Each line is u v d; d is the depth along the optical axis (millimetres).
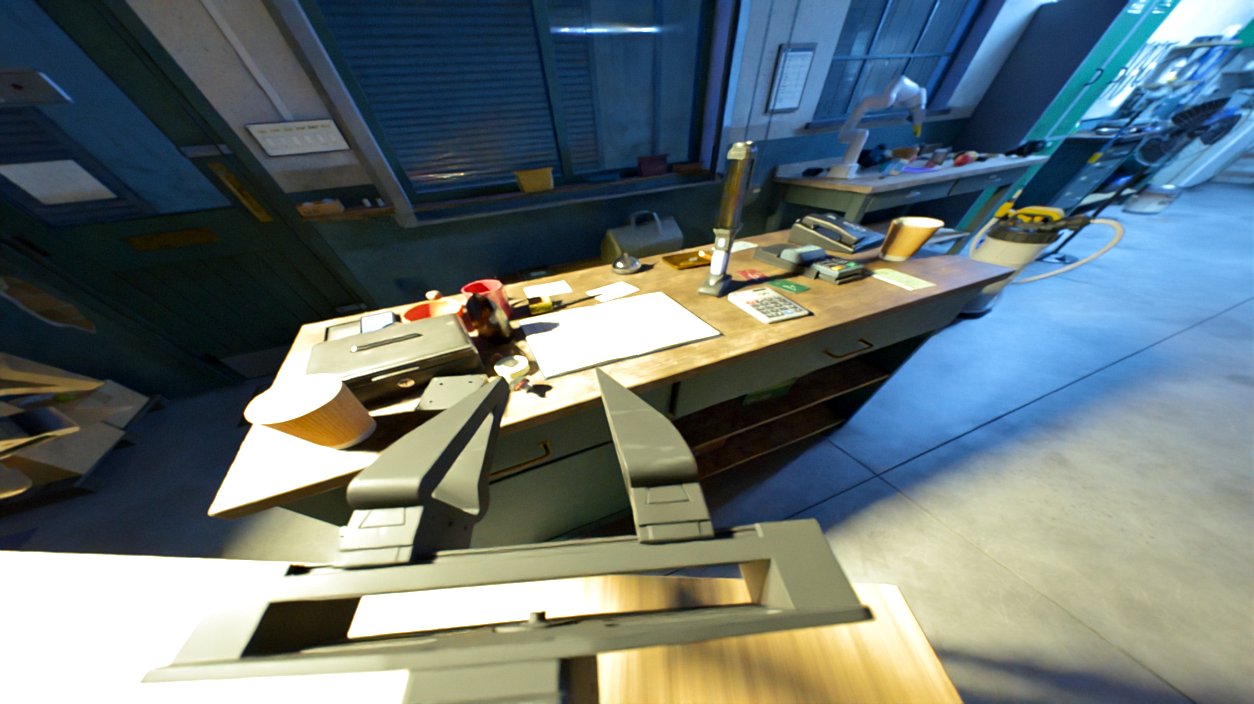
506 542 900
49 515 1359
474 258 2006
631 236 2020
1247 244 2713
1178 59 2967
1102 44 2083
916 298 718
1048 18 2167
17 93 1072
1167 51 2921
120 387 1724
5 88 1058
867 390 1256
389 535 88
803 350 711
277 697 274
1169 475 1196
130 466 1545
